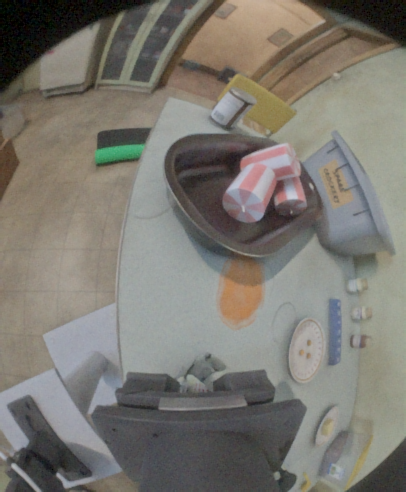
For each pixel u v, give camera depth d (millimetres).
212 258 258
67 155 571
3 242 376
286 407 68
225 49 832
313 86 527
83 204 690
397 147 330
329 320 433
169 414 61
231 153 256
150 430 56
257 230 311
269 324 306
